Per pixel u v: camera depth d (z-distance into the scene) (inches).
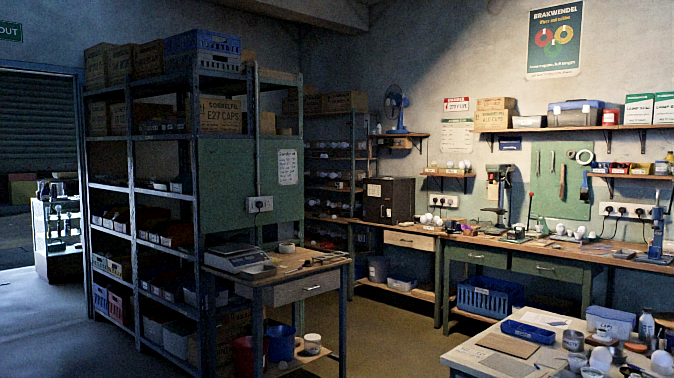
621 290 132.01
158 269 135.41
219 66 109.25
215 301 107.82
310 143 207.39
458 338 143.58
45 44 144.83
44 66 145.05
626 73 127.43
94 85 145.77
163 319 128.98
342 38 198.05
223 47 109.71
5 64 138.12
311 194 218.68
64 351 135.27
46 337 145.23
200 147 104.83
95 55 143.15
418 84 173.38
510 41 148.54
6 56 138.14
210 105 108.59
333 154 204.17
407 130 172.96
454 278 168.71
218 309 114.44
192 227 121.02
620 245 125.09
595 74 132.58
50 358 130.94
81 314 164.68
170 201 177.02
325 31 204.70
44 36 144.51
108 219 145.05
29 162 226.11
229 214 111.49
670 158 119.41
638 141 126.60
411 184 166.48
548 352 65.43
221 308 115.13
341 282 112.57
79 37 151.32
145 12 165.63
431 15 167.57
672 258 108.23
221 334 118.02
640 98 119.07
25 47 141.26
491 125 146.37
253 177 115.71
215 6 184.84
